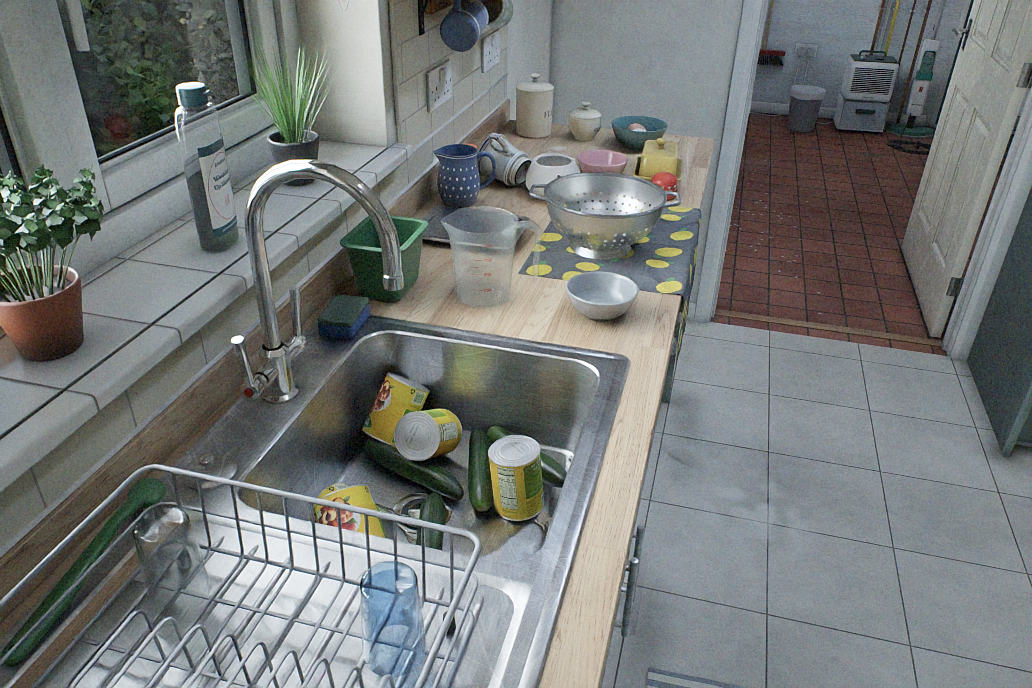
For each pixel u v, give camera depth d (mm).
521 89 2190
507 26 2263
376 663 791
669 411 2700
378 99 1572
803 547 2176
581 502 981
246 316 1194
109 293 1069
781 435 2597
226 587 866
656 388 1200
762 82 5797
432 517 1147
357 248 1348
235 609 813
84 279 1102
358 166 1514
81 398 865
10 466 776
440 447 1235
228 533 938
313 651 802
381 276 1380
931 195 3461
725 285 3501
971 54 3188
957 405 2756
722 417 2675
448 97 1860
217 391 1131
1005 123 2694
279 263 1203
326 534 930
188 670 752
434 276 1505
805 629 1945
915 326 3220
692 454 2507
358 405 1316
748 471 2442
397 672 783
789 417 2682
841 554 2157
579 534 936
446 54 1831
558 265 1552
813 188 4550
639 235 1524
